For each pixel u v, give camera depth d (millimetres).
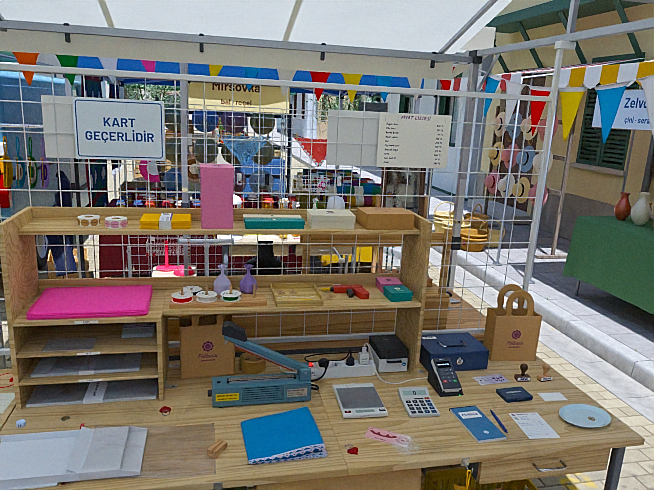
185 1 2743
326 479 1599
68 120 1885
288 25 3035
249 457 1550
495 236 6811
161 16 2908
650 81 1816
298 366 1856
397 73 3438
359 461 1570
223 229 1867
